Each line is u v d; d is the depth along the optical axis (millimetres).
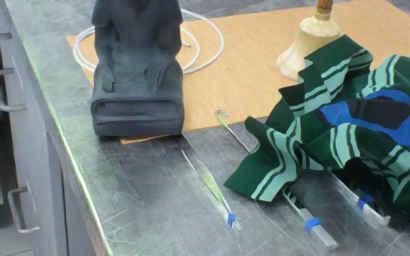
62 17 798
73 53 715
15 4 820
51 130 638
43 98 652
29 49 725
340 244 499
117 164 563
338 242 501
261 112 645
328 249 489
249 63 728
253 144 601
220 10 847
